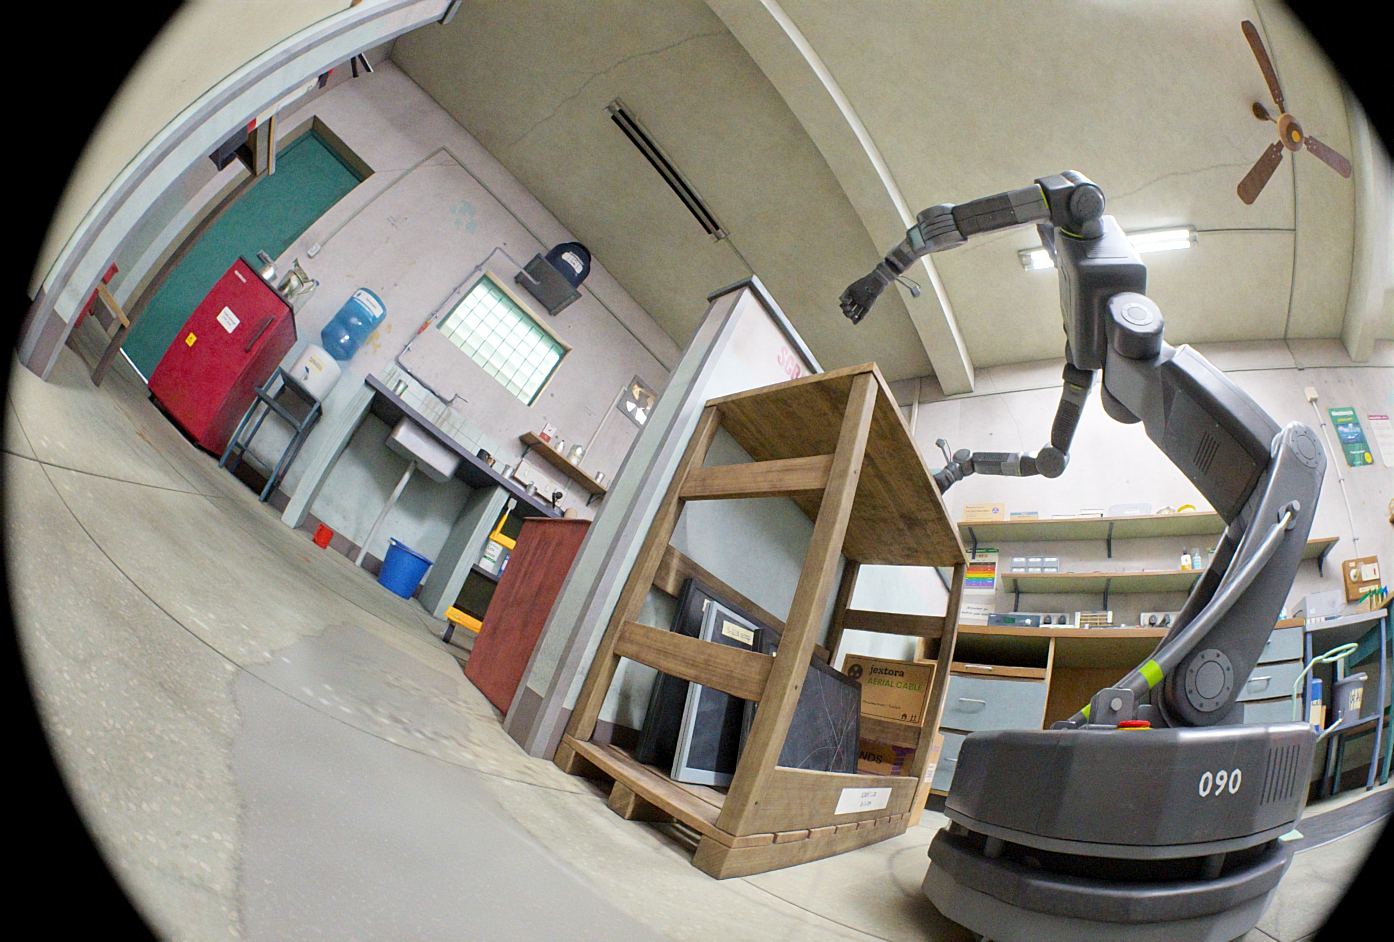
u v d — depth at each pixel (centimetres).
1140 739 22.8
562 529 100.5
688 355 104.1
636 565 77.6
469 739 52.2
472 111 221.4
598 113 218.5
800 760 74.3
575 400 323.4
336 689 37.8
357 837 16.4
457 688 79.0
